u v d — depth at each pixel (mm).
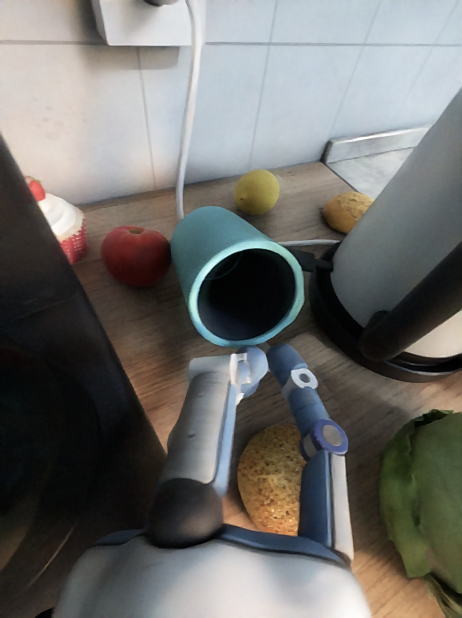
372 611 170
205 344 258
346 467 213
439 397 256
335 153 470
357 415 237
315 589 60
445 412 187
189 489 69
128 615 54
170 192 381
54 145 285
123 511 148
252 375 146
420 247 188
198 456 76
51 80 247
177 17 229
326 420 138
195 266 172
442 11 377
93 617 60
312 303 292
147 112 302
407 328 152
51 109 263
